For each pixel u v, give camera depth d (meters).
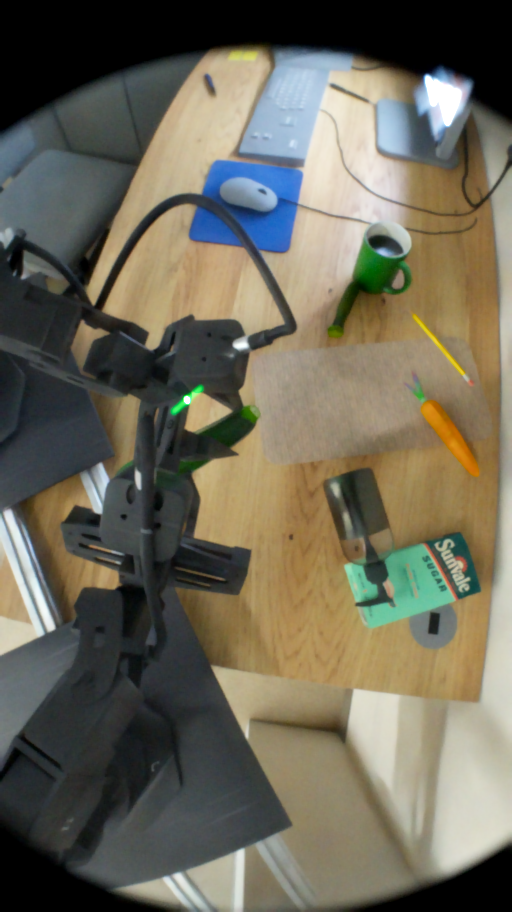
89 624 0.237
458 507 0.583
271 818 0.454
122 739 0.440
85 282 1.383
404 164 0.734
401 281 0.666
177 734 0.474
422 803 0.597
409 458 0.597
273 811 0.456
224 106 0.764
